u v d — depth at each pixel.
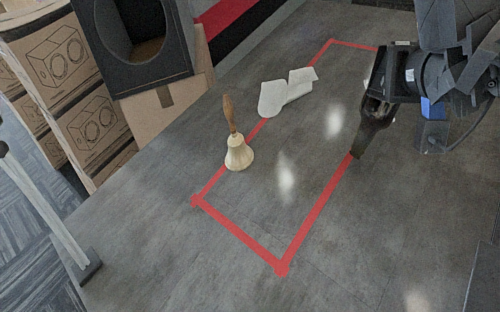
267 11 1.823
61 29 1.479
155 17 1.240
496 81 0.306
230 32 1.607
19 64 1.402
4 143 0.454
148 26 1.259
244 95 0.946
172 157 0.818
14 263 1.991
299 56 1.029
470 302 0.407
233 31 1.624
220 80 1.046
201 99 0.989
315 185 0.641
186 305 0.529
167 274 0.579
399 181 0.599
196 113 0.939
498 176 0.555
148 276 0.586
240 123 0.852
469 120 0.663
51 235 0.724
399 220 0.544
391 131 0.696
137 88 1.020
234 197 0.670
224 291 0.530
